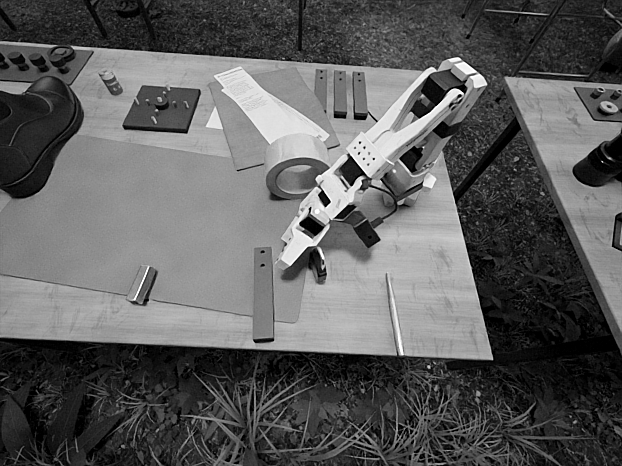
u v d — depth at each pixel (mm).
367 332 430
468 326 441
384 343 424
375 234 416
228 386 1027
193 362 1049
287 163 445
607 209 562
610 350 542
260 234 495
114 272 451
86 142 575
